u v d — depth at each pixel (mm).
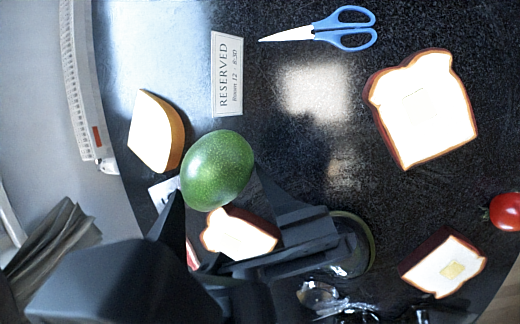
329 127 254
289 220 109
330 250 116
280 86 254
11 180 319
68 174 478
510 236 215
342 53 220
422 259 250
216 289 96
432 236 256
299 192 296
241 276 96
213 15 242
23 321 240
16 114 325
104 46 306
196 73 278
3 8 217
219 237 339
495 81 170
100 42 306
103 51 311
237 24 239
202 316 50
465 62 177
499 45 152
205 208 171
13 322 204
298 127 265
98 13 286
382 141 241
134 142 340
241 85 264
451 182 228
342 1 198
